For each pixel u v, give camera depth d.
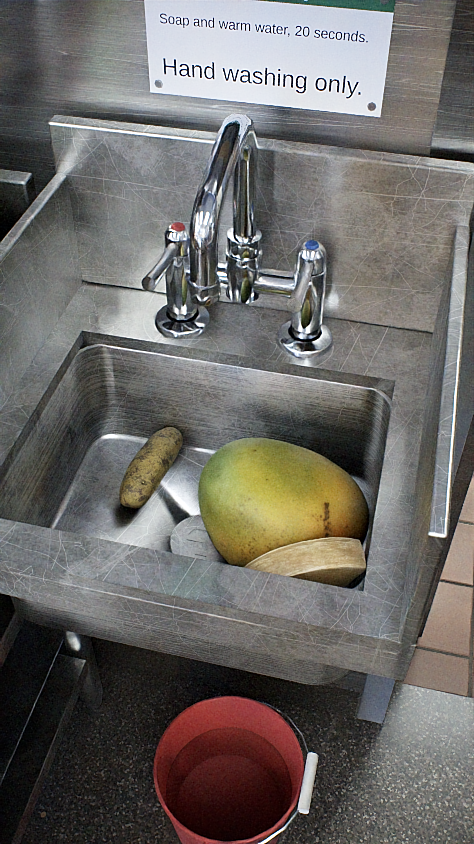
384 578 0.590
